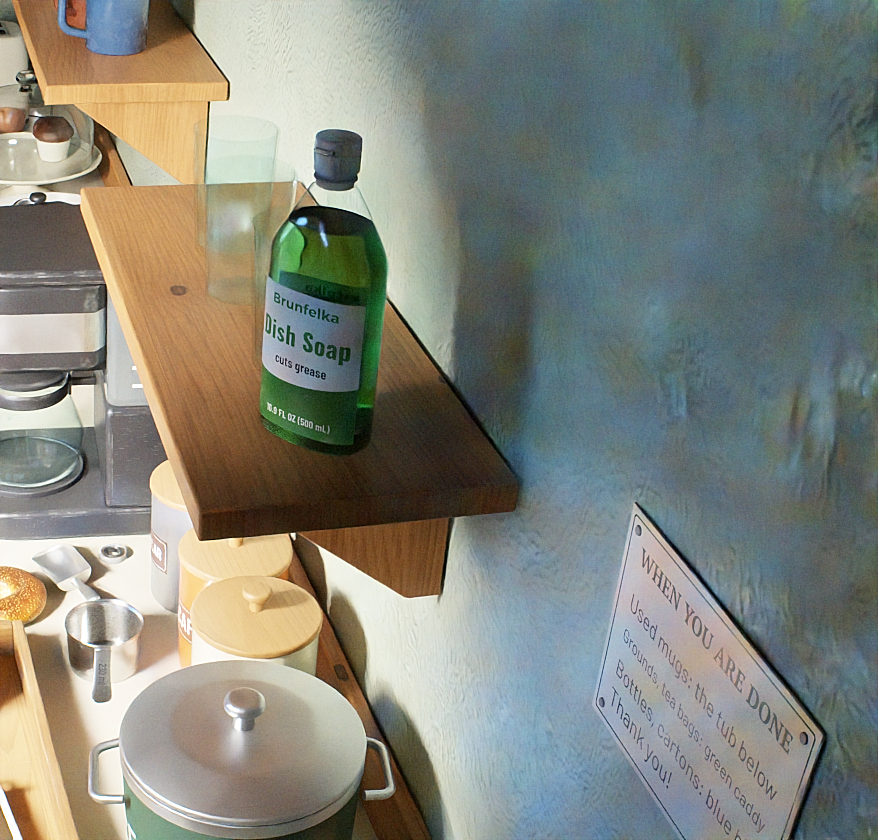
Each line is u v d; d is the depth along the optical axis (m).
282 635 1.319
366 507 0.972
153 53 1.837
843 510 0.663
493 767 1.098
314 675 1.368
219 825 1.095
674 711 0.820
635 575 0.855
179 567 1.558
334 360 0.970
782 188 0.692
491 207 1.028
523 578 1.019
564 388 0.937
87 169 2.533
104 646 1.446
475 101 1.041
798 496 0.697
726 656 0.763
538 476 0.984
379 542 1.128
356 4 1.280
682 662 0.808
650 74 0.801
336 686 1.414
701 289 0.770
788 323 0.696
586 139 0.882
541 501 0.982
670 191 0.792
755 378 0.727
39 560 1.644
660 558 0.825
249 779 1.121
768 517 0.724
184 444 1.001
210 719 1.174
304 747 1.159
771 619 0.725
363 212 1.301
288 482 0.973
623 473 0.868
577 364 0.916
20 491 1.681
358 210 1.314
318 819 1.125
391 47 1.200
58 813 1.252
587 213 0.888
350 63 1.307
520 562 1.023
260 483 0.968
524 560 1.016
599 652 0.915
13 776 1.327
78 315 1.551
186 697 1.196
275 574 1.434
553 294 0.942
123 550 1.671
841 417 0.660
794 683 0.708
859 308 0.641
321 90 1.399
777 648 0.721
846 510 0.661
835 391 0.663
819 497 0.680
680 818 0.819
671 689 0.822
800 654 0.702
